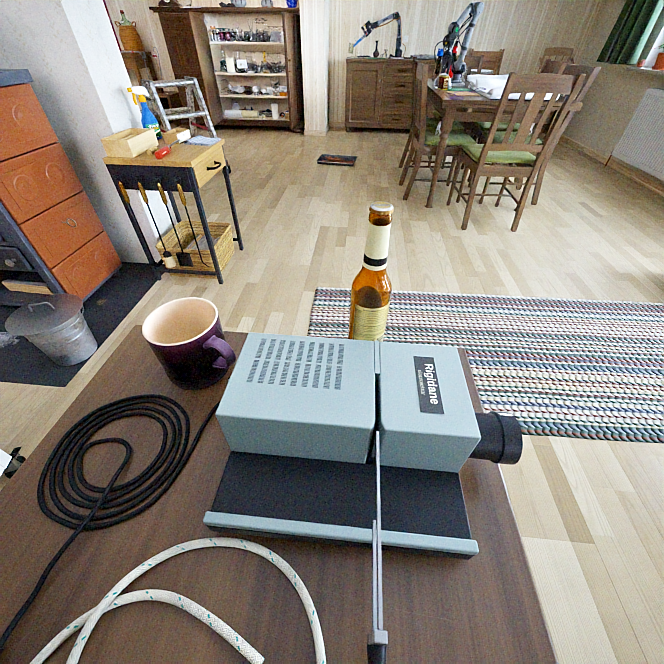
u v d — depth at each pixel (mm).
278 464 326
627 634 778
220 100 4485
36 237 1360
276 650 249
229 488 308
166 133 1600
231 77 4653
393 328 1573
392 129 4864
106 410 399
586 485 1035
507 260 2065
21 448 1110
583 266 2019
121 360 466
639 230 2402
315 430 291
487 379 1345
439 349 351
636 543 918
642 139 3078
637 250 2177
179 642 251
